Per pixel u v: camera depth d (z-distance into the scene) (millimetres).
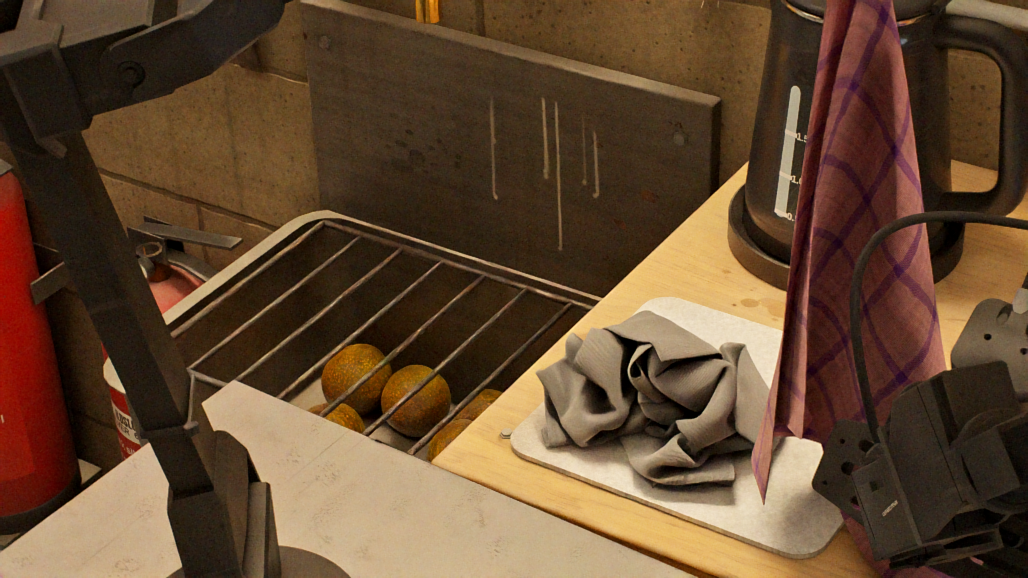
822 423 1183
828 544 1195
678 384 1228
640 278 1457
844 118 1051
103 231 870
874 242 963
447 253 1951
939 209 1418
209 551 938
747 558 1189
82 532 1213
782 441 1277
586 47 1753
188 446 930
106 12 801
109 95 797
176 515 941
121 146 2196
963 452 821
